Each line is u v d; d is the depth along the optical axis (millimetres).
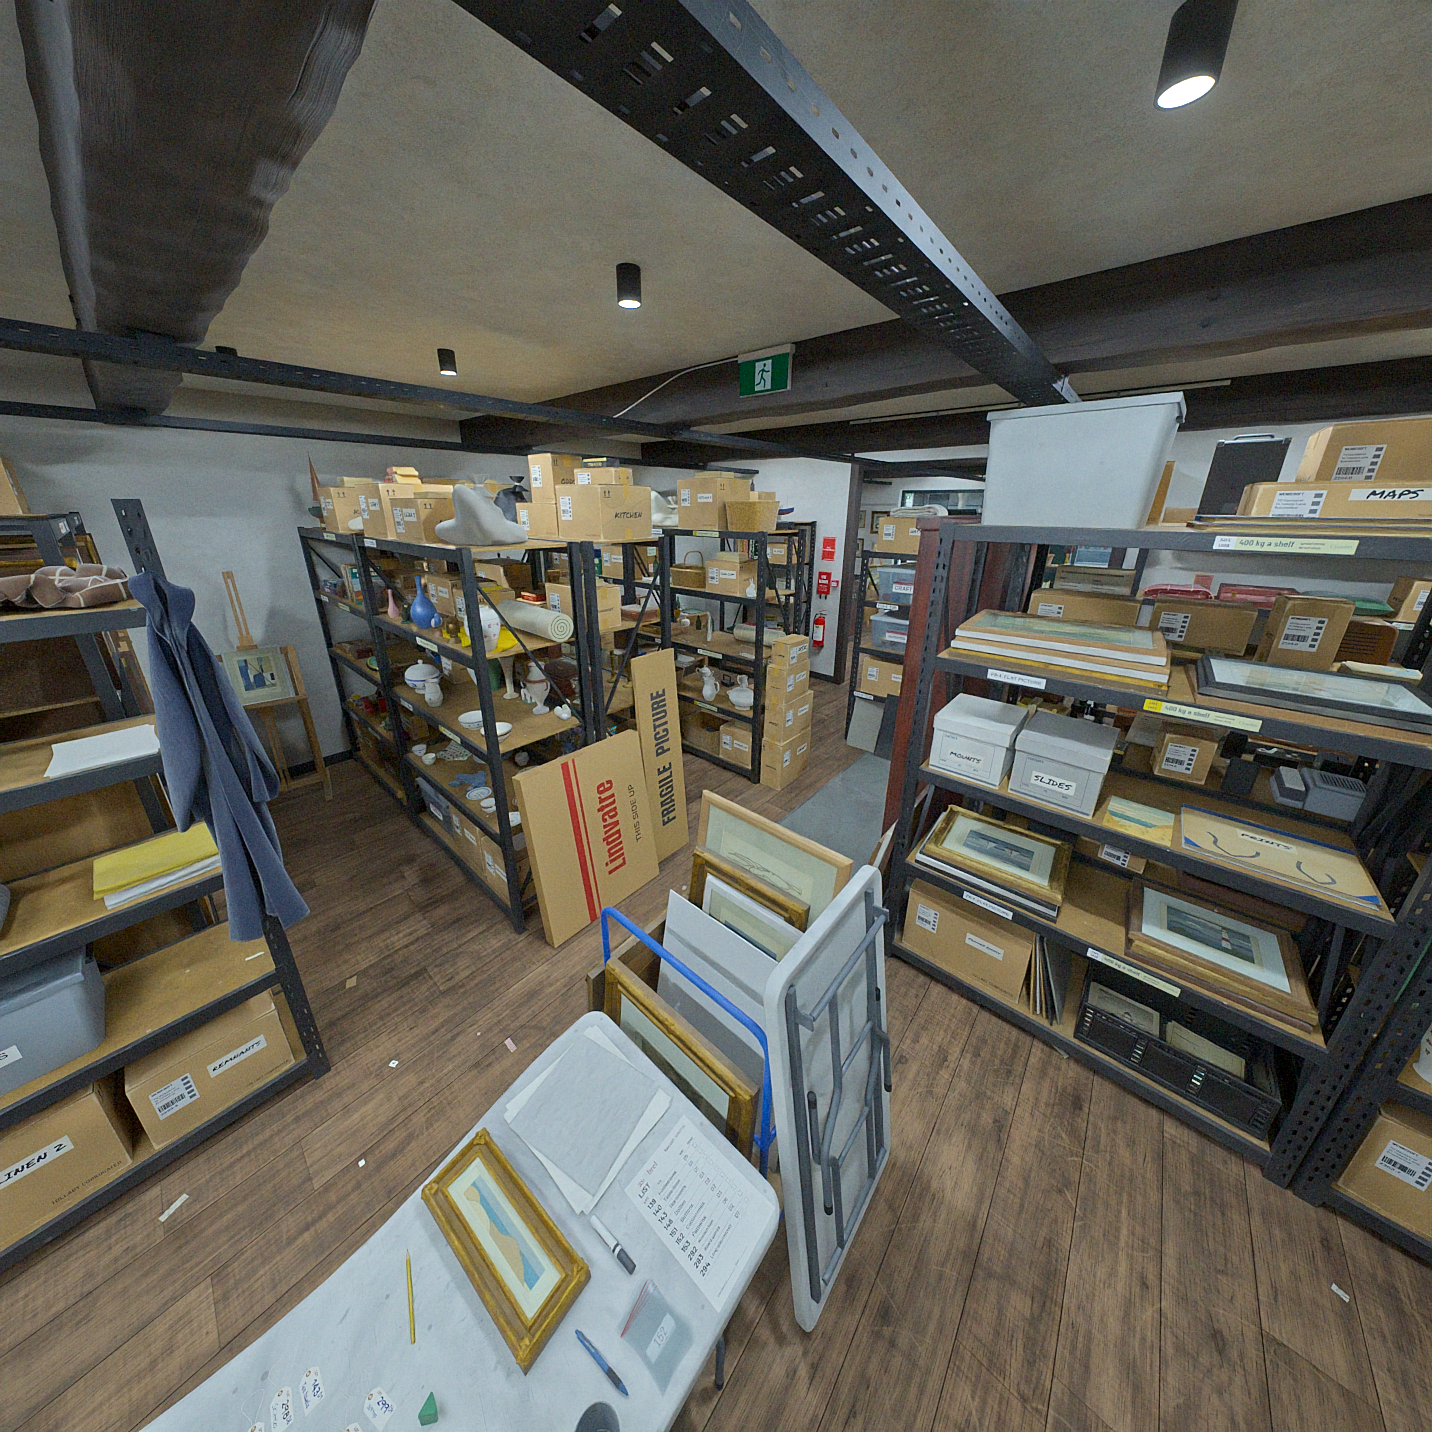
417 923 2915
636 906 3047
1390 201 1319
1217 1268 1609
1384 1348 1458
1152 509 2198
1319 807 1987
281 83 622
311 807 4021
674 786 3436
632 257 1640
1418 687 1705
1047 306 1830
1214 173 1212
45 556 1653
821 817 3927
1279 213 1375
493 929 2877
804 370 2477
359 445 4331
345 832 3718
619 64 495
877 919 1542
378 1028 2331
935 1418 1342
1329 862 1702
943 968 2533
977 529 1952
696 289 1880
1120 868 2471
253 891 1681
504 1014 2398
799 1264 1389
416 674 3277
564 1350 979
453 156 1167
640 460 5353
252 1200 1754
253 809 1735
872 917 1594
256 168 785
